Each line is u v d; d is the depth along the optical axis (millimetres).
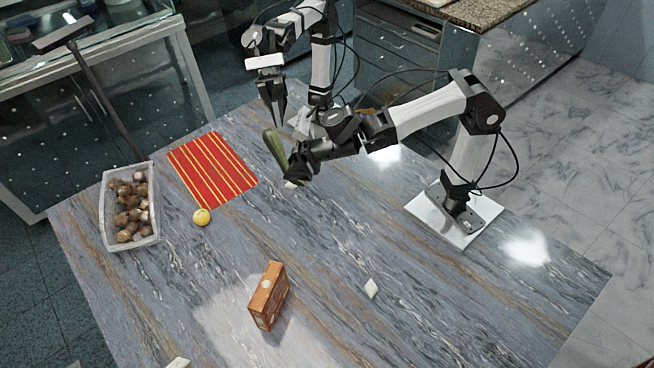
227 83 3185
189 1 4367
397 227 1134
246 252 1114
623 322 1688
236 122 1522
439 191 1184
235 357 919
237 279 1058
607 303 1748
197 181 1316
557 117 2609
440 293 989
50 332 1851
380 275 1035
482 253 1056
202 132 1496
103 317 1012
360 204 1202
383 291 1004
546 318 927
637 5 2606
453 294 984
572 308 938
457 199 1052
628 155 2334
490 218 1116
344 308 981
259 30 923
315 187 1263
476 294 980
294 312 983
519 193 2202
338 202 1213
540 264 1022
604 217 2054
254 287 1038
